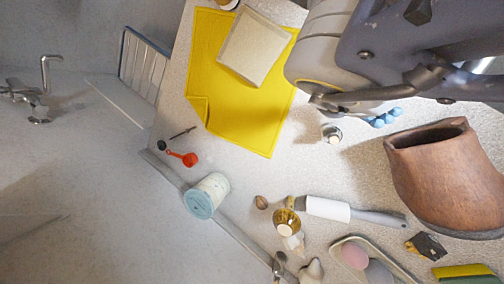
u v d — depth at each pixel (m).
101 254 0.398
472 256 0.353
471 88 0.055
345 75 0.080
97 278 0.365
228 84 0.465
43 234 0.377
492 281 0.326
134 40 0.966
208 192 0.477
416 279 0.415
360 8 0.057
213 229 0.586
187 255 0.484
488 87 0.052
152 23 1.100
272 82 0.414
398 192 0.312
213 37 0.442
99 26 0.885
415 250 0.373
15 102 0.597
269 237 0.574
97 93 0.859
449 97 0.062
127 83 1.052
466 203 0.233
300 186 0.468
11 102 0.589
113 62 1.053
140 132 0.789
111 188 0.527
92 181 0.516
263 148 0.479
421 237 0.370
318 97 0.110
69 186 0.475
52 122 0.606
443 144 0.233
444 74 0.052
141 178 0.605
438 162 0.241
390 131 0.347
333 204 0.409
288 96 0.408
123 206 0.503
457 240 0.356
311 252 0.520
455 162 0.232
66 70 0.882
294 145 0.440
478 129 0.294
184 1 1.186
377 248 0.431
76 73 0.904
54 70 0.836
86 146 0.598
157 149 0.681
